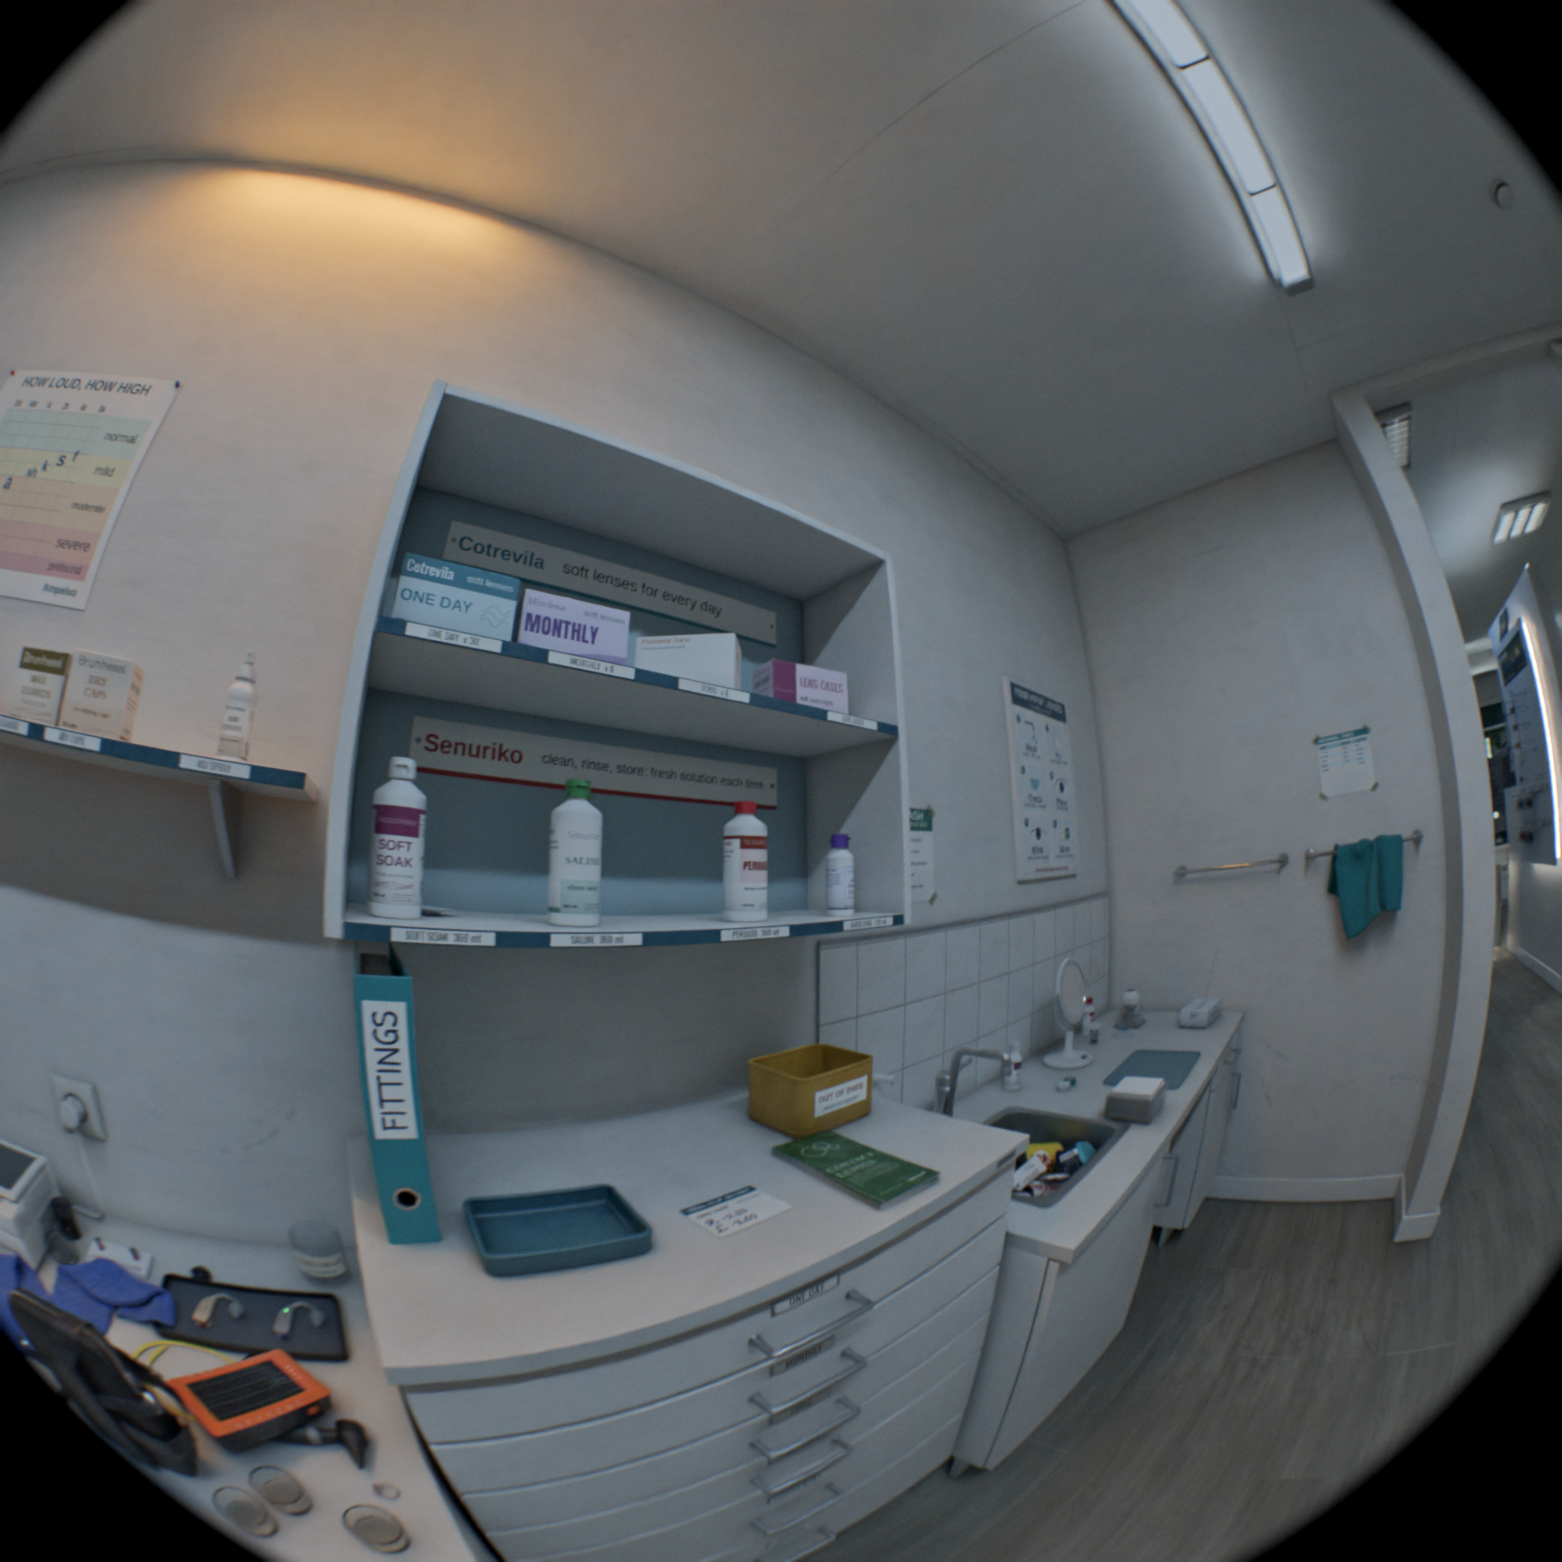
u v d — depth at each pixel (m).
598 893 0.667
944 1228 0.548
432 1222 0.381
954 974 1.306
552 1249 0.380
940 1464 0.493
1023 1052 1.453
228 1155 0.422
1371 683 1.240
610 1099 0.787
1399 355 0.816
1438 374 0.735
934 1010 1.243
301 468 0.660
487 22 0.432
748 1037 0.956
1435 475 1.683
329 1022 0.578
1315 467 1.386
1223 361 1.188
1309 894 1.344
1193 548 1.831
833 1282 0.438
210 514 0.565
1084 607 2.221
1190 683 1.822
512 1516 0.149
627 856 0.883
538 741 0.831
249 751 0.583
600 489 0.826
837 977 1.089
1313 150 0.407
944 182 0.879
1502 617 1.760
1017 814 1.586
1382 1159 0.789
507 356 0.901
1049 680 1.909
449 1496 0.147
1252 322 1.007
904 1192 0.535
